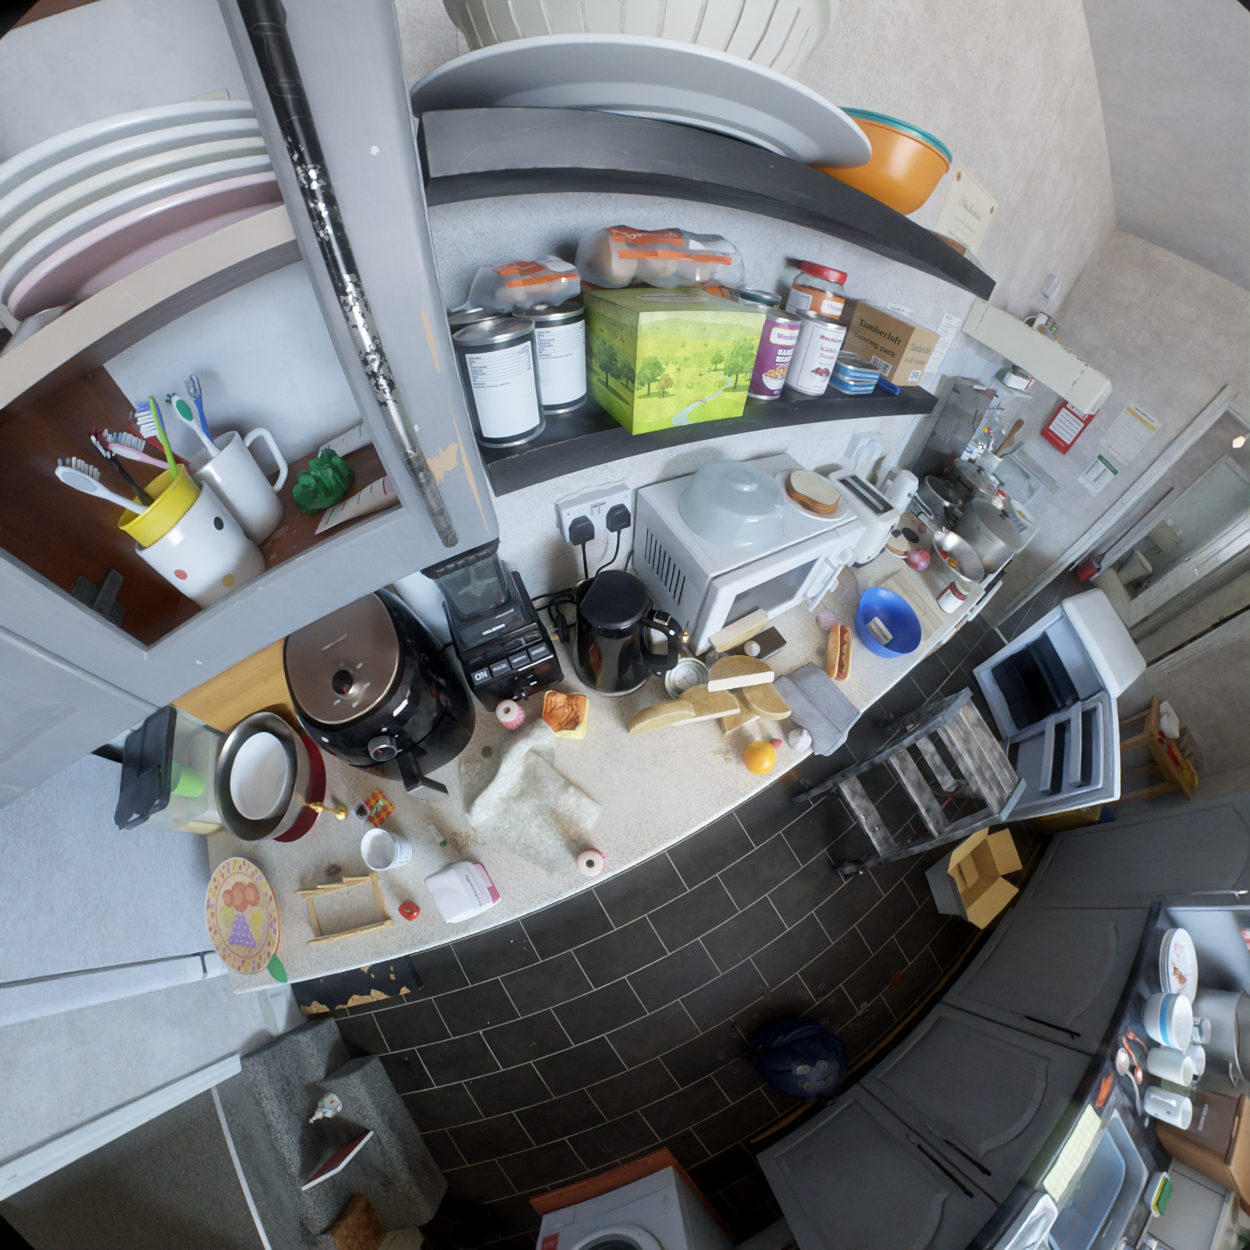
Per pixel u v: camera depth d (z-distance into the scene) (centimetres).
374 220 8.5
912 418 103.0
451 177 11.7
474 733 72.8
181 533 15.5
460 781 67.3
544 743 71.4
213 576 19.2
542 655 69.3
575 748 72.8
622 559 93.6
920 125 22.0
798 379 43.1
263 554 26.2
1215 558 128.0
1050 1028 40.2
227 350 20.0
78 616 9.4
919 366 53.2
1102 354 78.4
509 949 113.0
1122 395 78.8
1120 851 70.7
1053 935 68.8
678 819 66.5
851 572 100.5
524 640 67.8
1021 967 68.8
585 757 72.0
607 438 35.5
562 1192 50.2
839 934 118.0
